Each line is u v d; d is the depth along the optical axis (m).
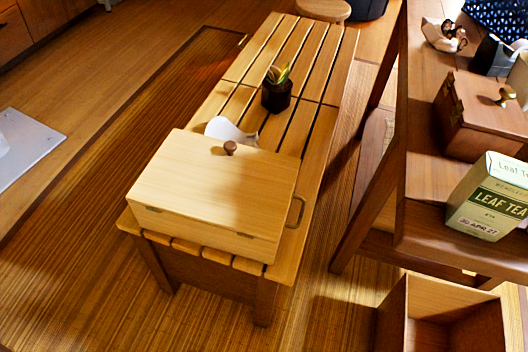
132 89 1.601
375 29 2.243
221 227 0.542
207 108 0.882
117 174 1.248
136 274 0.998
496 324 0.736
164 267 0.817
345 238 0.871
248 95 0.932
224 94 0.927
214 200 0.562
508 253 0.310
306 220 0.671
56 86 1.586
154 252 0.738
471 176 0.296
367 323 0.951
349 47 1.162
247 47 1.109
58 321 0.879
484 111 0.367
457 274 0.858
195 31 2.032
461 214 0.307
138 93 1.582
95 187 1.201
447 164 0.386
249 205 0.561
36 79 1.619
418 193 0.353
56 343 0.840
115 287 0.965
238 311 0.950
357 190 1.027
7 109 1.435
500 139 0.355
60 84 1.599
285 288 1.006
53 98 1.523
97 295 0.943
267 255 0.572
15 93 1.535
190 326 0.912
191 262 0.726
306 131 0.850
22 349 0.814
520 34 0.598
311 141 0.826
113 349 0.850
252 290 0.742
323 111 0.909
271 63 1.054
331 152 1.409
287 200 0.573
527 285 0.311
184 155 0.625
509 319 0.972
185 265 0.754
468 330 0.840
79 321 0.888
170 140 0.649
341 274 1.049
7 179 1.174
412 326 0.943
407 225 0.325
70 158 1.282
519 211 0.274
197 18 2.156
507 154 0.368
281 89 0.841
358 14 2.265
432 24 0.564
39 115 1.438
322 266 1.062
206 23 2.114
